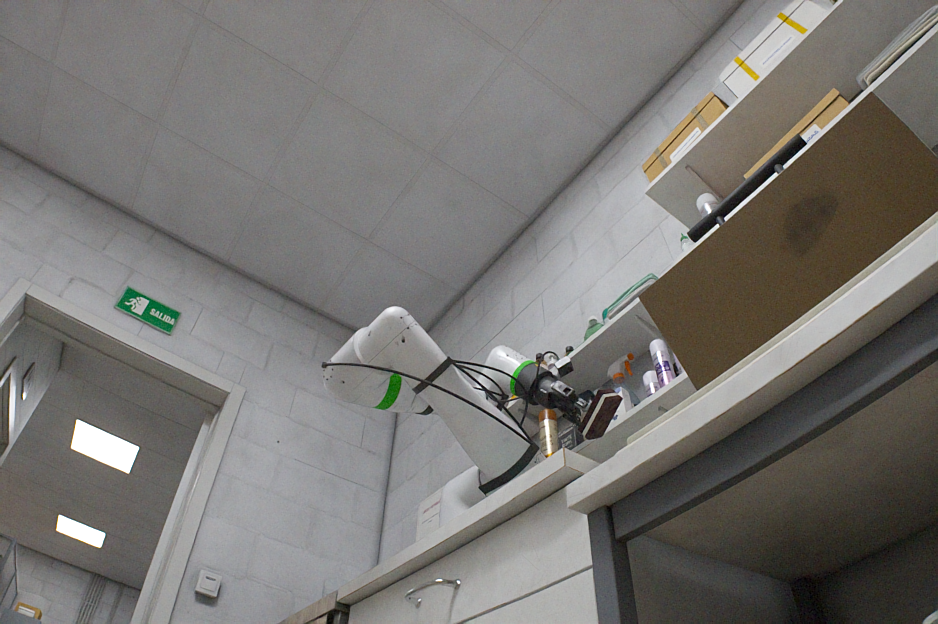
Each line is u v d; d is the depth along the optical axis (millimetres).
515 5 2133
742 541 801
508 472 1166
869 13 1215
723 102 1536
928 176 791
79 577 6486
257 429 2558
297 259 3007
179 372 2477
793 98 1387
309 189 2719
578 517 769
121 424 4135
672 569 791
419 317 3273
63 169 2619
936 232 449
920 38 990
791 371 537
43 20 2102
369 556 2498
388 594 1102
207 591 1931
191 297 2766
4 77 2265
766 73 1355
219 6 2120
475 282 3079
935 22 972
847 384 509
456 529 948
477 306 2910
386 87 2374
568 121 2465
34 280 2246
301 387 2865
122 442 4303
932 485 710
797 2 1377
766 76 1353
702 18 2127
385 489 2792
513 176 2659
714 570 852
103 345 2374
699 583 808
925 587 774
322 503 2527
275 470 2484
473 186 2698
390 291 3146
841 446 630
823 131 1106
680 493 626
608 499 702
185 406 3924
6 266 2188
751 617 832
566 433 1591
